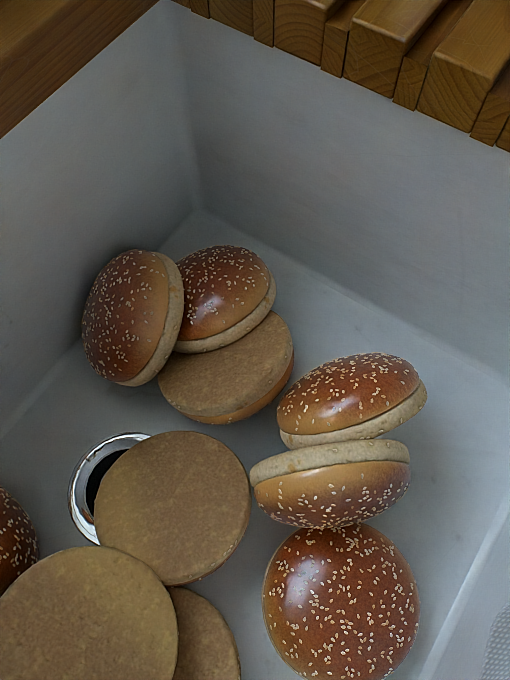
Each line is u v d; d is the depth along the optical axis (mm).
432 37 311
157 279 429
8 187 352
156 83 423
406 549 437
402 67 311
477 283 423
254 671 403
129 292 427
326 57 336
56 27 314
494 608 364
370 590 384
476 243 391
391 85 325
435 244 416
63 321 478
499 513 448
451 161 350
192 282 456
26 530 396
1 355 431
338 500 354
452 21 316
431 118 334
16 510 401
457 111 313
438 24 316
